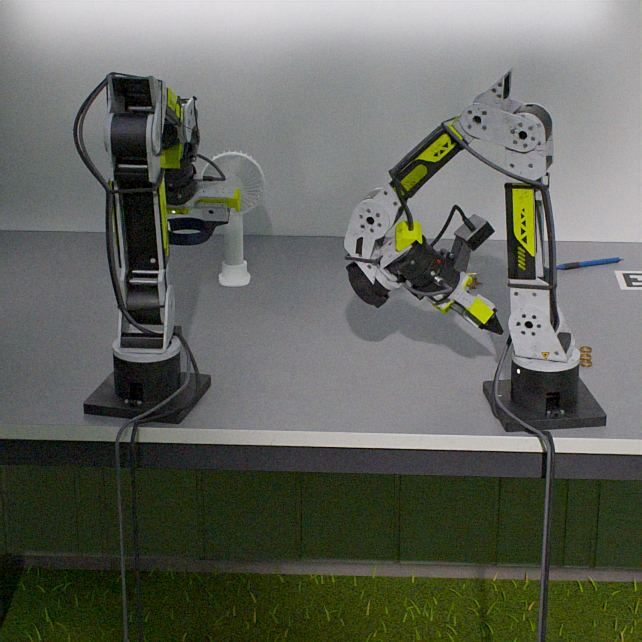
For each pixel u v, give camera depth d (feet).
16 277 9.523
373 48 9.756
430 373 8.300
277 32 9.749
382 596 11.547
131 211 7.712
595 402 7.867
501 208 10.070
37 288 9.363
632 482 11.475
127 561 11.856
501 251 9.954
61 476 11.624
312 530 11.703
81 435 7.752
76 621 11.241
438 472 7.769
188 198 8.553
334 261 9.785
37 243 10.057
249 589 11.626
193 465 7.817
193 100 8.318
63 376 8.251
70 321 8.914
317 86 9.854
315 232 10.182
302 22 9.721
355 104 9.882
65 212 10.213
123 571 7.809
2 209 10.225
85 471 11.603
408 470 7.773
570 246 10.040
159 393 7.850
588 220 10.071
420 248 7.761
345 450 7.751
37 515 11.742
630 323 8.915
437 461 7.749
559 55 9.719
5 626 11.181
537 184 7.409
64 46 9.840
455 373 8.301
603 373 8.307
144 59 9.845
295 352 8.538
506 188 7.491
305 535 11.719
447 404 7.965
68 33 9.811
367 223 7.744
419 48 9.743
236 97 9.901
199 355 8.498
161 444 7.786
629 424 7.769
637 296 9.281
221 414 7.854
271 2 9.688
